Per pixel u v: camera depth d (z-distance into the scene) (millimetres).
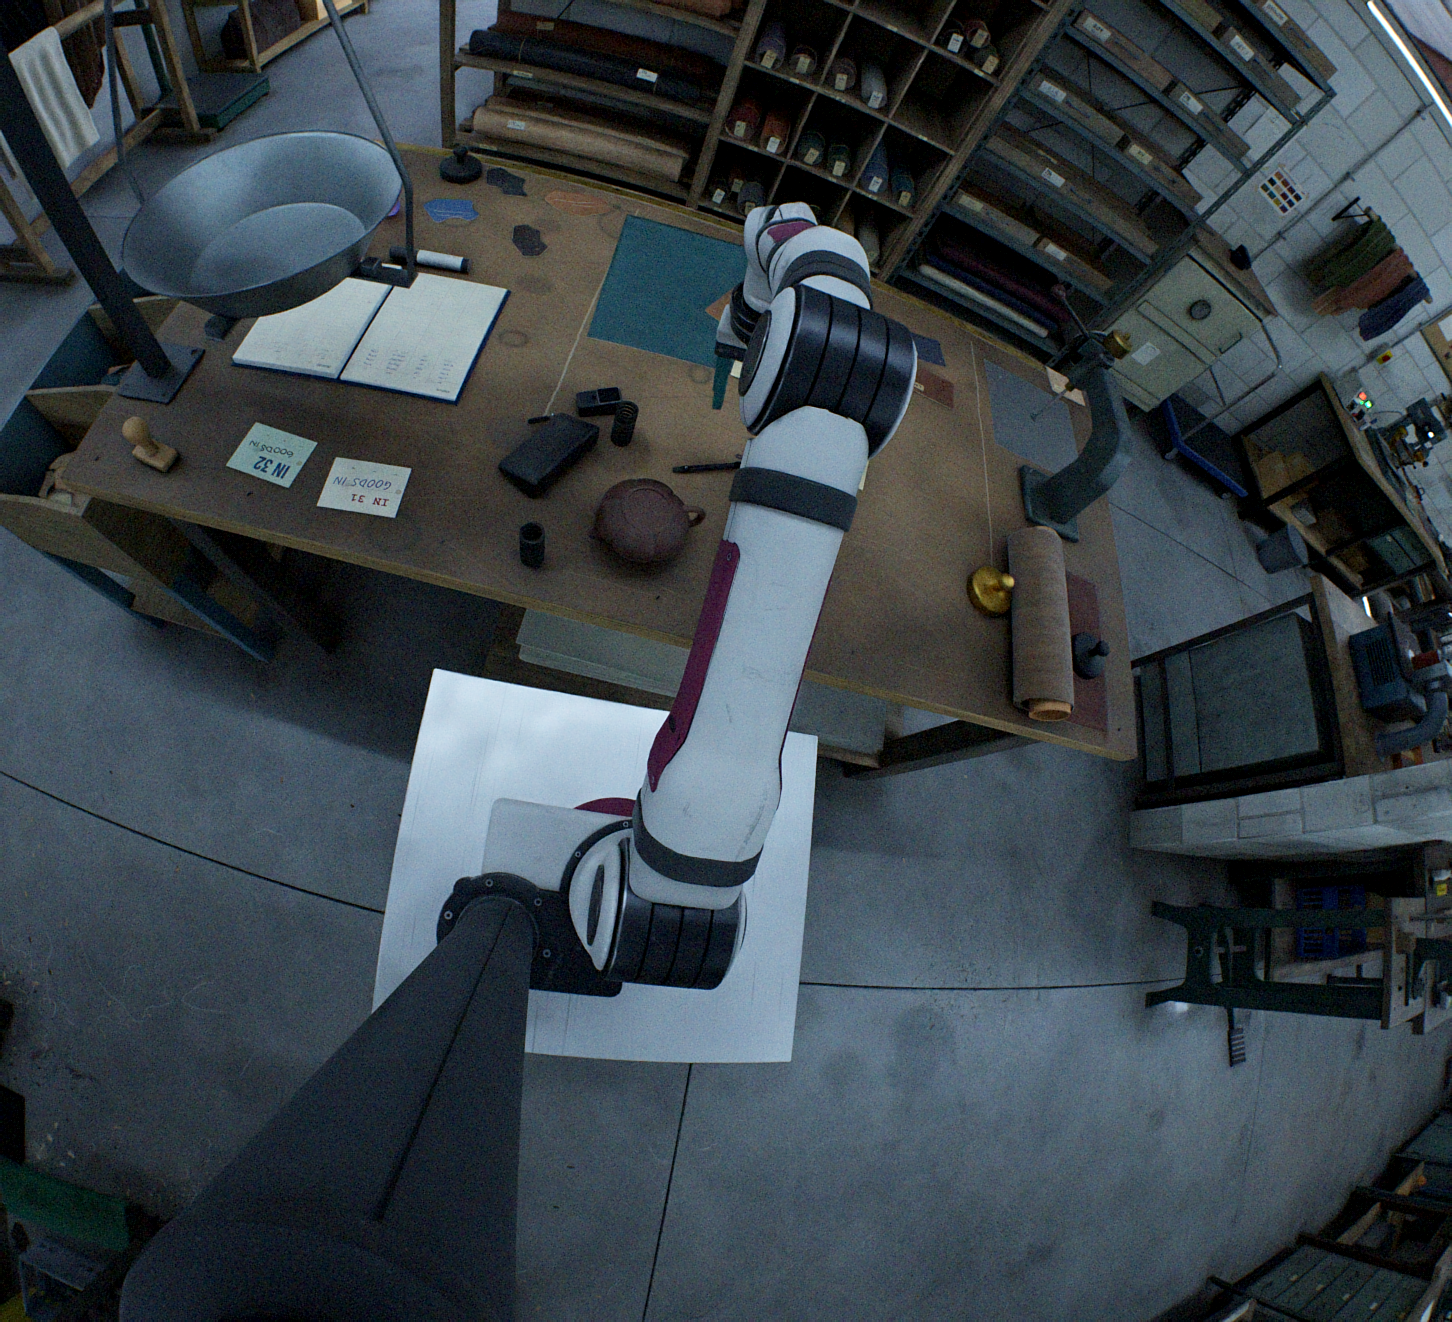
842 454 233
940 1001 1504
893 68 1626
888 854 1595
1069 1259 1324
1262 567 2810
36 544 741
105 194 1481
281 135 399
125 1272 602
